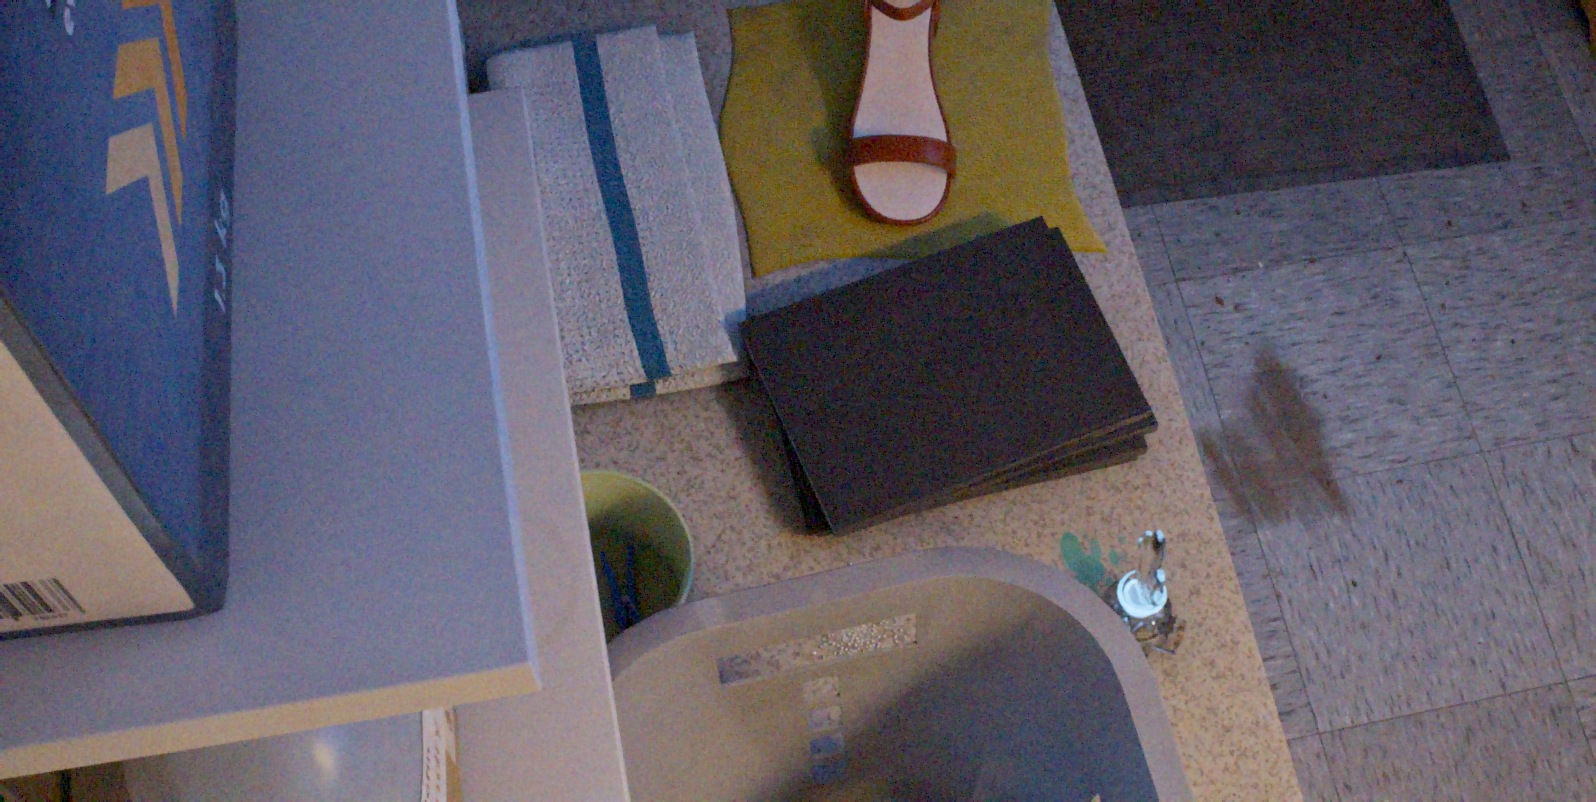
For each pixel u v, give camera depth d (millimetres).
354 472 462
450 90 515
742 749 1129
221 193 483
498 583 448
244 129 509
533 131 1432
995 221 1425
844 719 1132
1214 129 2573
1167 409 1353
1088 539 1307
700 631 1021
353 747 595
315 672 438
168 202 429
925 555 1040
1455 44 2645
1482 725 2190
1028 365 1327
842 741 1242
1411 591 2269
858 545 1306
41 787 745
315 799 584
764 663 1267
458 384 473
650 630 1021
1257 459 2351
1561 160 2559
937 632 1076
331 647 441
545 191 1405
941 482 1286
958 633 1076
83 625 439
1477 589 2269
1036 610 1040
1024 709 1104
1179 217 2516
